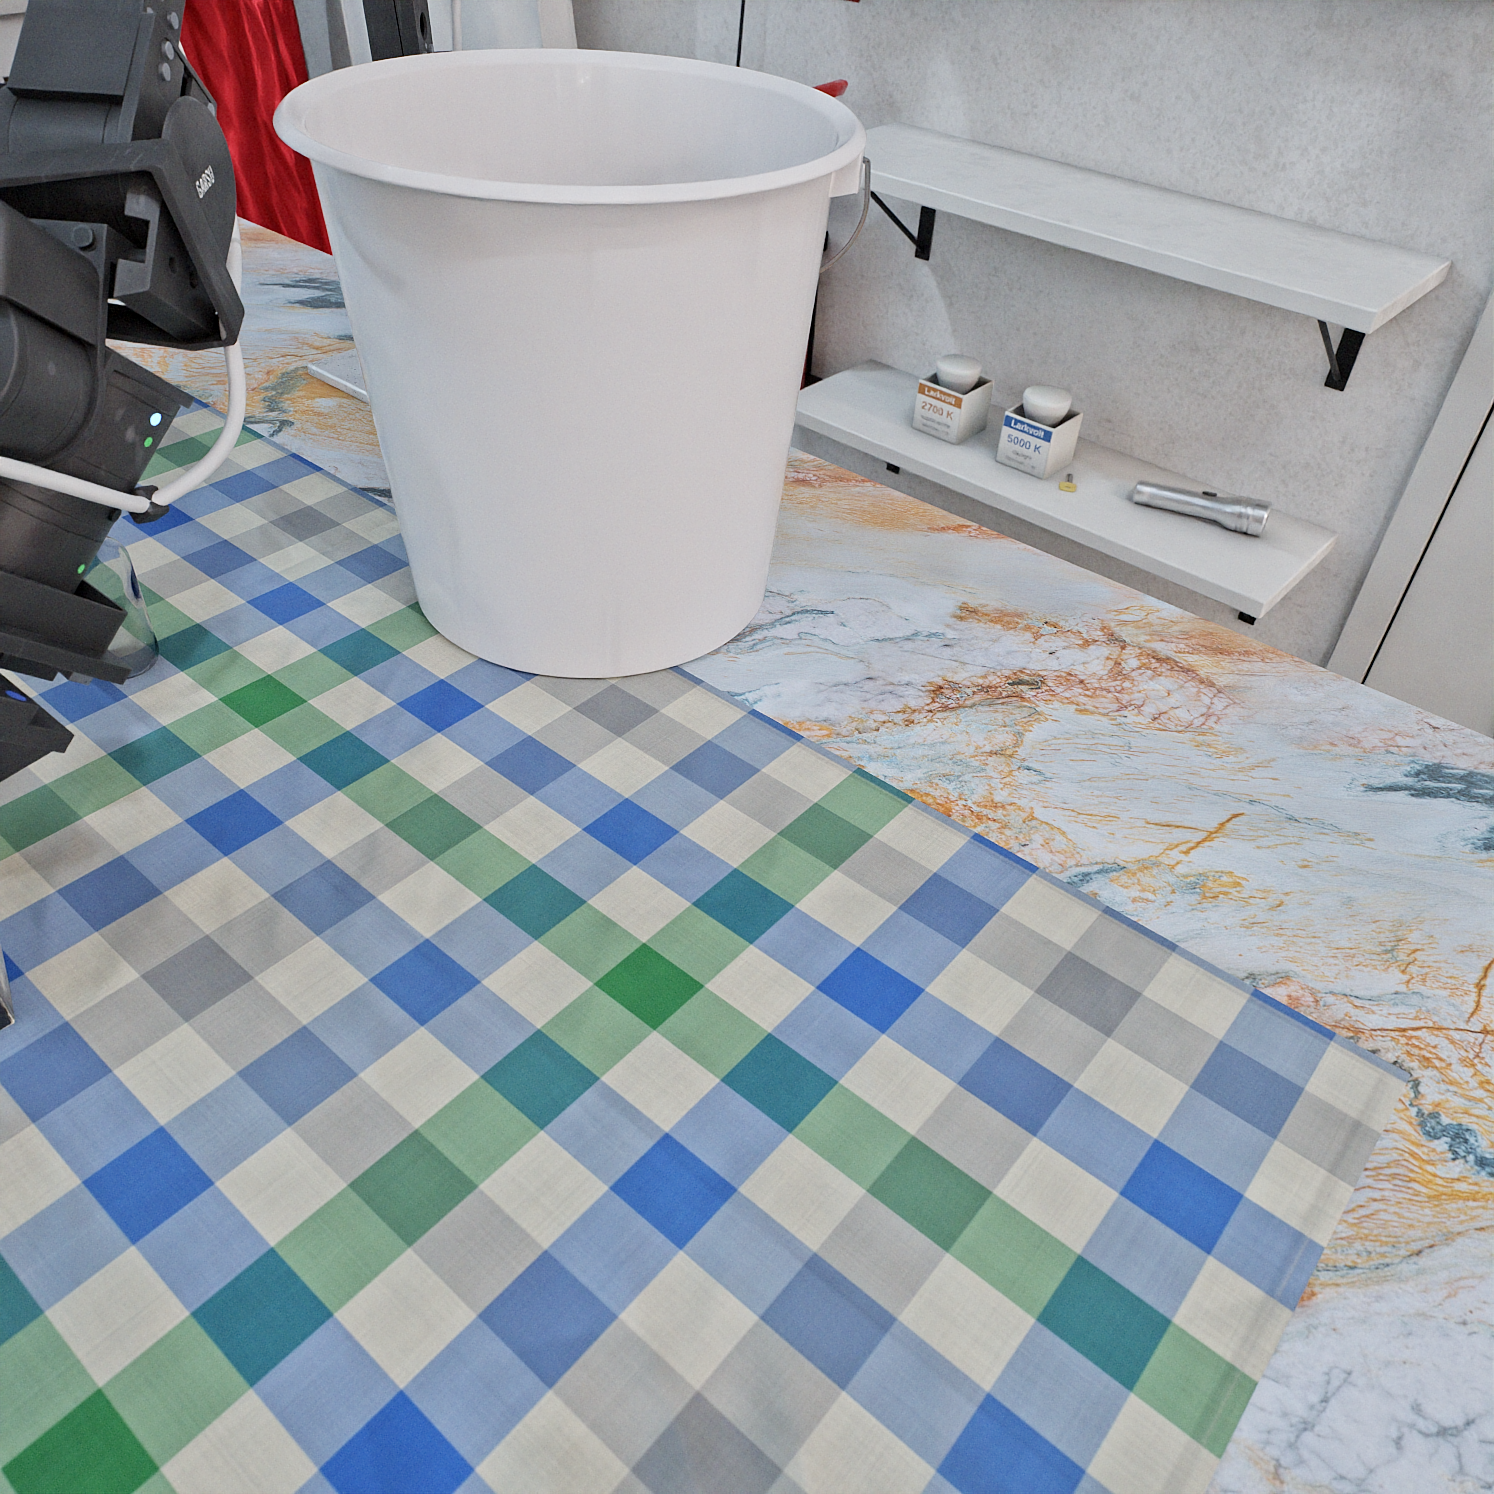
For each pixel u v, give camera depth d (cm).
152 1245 41.4
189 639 68.1
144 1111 45.3
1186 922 55.1
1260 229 136.8
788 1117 46.4
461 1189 43.5
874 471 200.3
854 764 62.6
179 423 88.3
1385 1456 38.1
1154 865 57.9
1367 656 157.4
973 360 165.4
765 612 73.0
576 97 68.9
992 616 73.7
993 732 65.1
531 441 56.4
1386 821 61.0
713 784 60.8
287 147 236.4
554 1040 48.6
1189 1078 48.5
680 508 60.6
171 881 54.2
